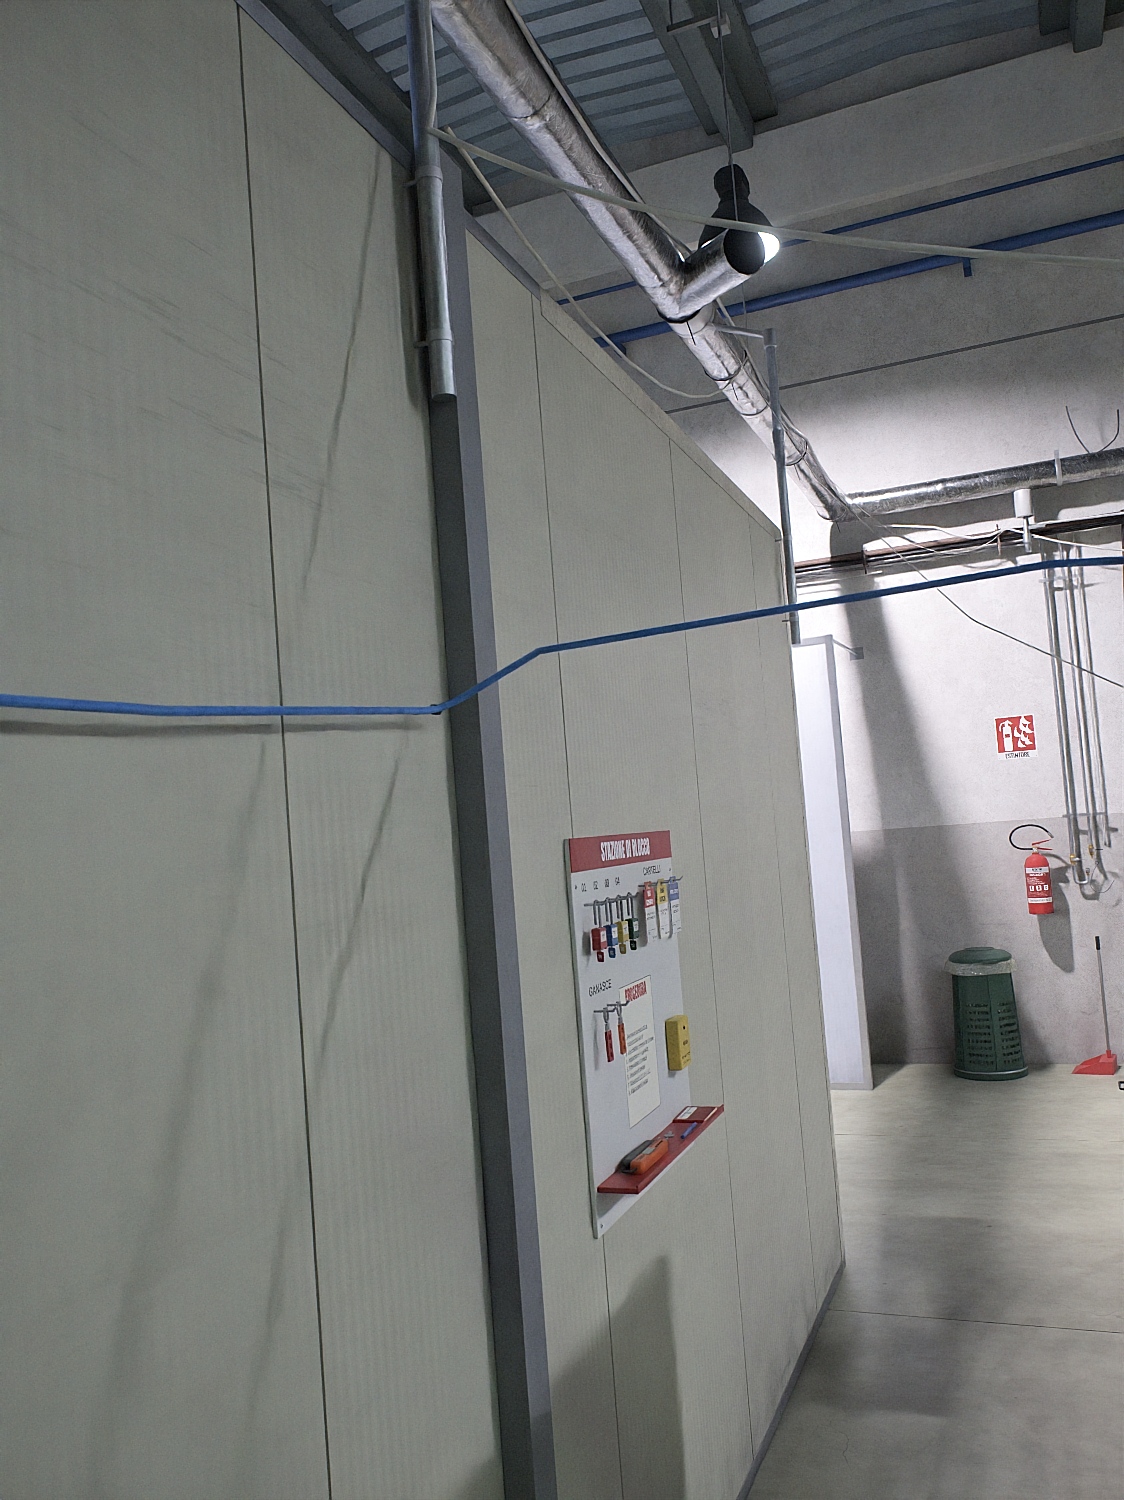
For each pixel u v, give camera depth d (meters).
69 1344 1.144
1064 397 8.202
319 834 1.615
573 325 2.766
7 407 1.179
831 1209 4.630
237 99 1.596
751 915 3.860
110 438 1.310
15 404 1.189
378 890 1.743
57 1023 1.166
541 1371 1.968
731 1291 3.249
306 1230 1.507
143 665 1.326
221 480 1.487
